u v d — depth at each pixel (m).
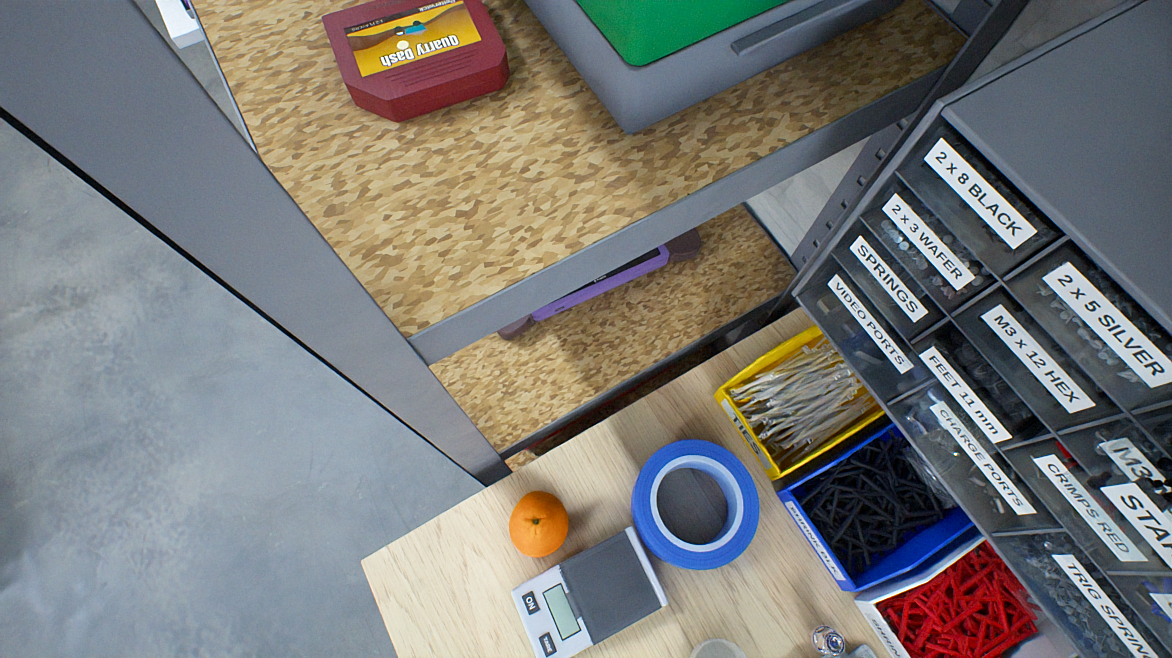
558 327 0.673
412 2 0.374
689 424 0.628
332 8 0.400
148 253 1.743
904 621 0.530
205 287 1.698
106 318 1.661
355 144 0.355
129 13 0.118
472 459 0.562
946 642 0.524
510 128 0.359
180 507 1.459
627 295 0.689
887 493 0.572
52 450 1.516
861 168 0.531
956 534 0.514
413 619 0.557
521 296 0.330
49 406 1.562
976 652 0.521
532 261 0.323
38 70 0.118
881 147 0.499
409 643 0.549
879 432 0.549
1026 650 0.520
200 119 0.144
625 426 0.628
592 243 0.327
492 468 0.640
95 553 1.418
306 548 1.420
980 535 0.519
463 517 0.593
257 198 0.173
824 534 0.563
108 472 1.493
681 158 0.349
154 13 2.136
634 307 0.683
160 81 0.132
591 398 0.640
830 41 0.386
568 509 0.595
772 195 0.686
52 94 0.123
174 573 1.399
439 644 0.548
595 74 0.344
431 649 0.547
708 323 0.674
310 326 0.241
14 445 1.521
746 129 0.357
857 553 0.557
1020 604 0.536
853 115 0.362
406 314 0.310
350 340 0.267
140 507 1.459
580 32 0.335
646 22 0.277
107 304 1.678
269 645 1.339
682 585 0.567
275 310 0.221
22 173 1.860
